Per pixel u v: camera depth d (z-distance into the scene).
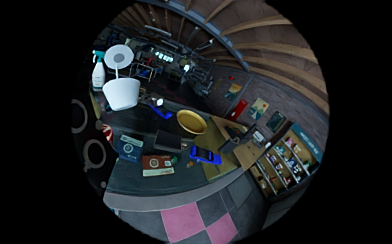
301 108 0.876
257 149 0.808
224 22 0.918
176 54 6.928
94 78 0.135
